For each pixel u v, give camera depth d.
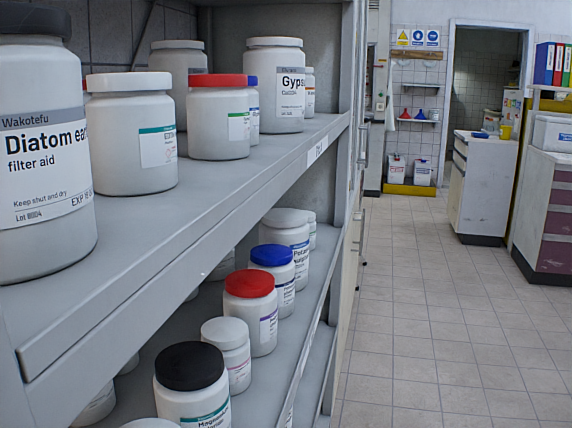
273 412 0.549
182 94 0.705
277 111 0.676
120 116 0.296
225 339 0.554
